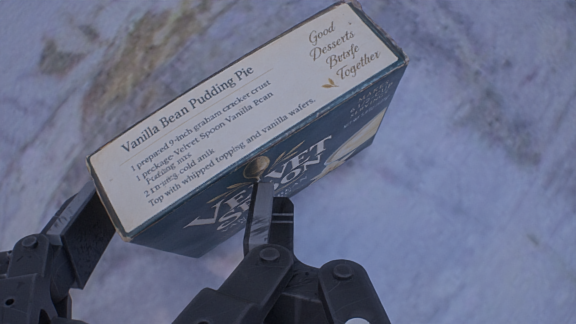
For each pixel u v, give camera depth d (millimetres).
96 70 237
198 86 136
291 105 133
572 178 214
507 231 208
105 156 130
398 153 220
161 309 203
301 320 104
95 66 237
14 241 212
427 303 201
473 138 221
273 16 242
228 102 134
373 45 139
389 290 203
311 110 132
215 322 80
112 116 229
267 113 132
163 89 232
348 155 206
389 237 209
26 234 213
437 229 210
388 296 202
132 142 131
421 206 213
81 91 234
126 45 240
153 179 127
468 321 197
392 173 217
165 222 129
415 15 240
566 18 240
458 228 209
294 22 240
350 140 177
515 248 206
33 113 231
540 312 196
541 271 202
